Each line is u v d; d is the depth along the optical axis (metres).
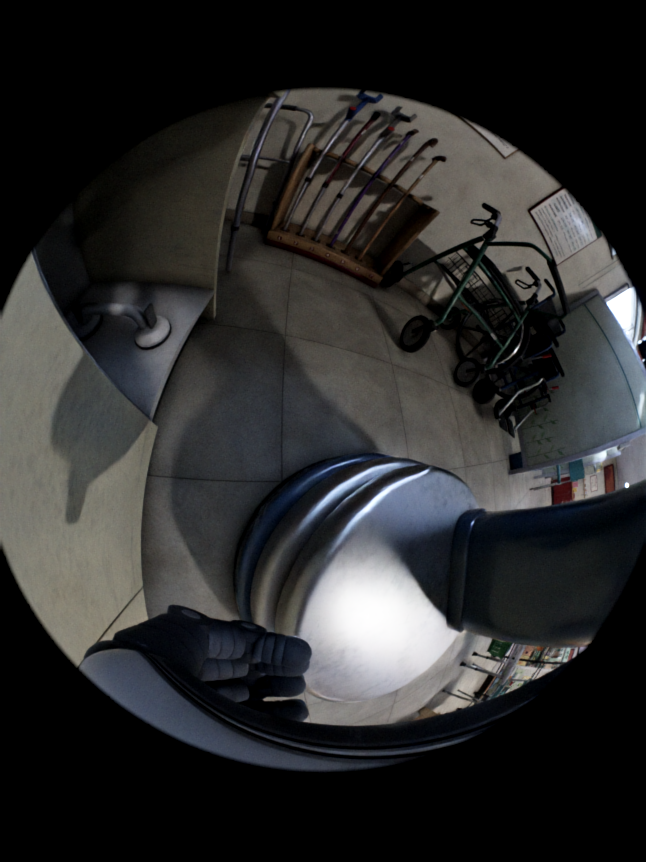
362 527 0.221
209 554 0.350
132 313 0.231
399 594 0.213
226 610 0.315
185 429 0.403
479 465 0.918
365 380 0.679
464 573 0.239
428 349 0.975
